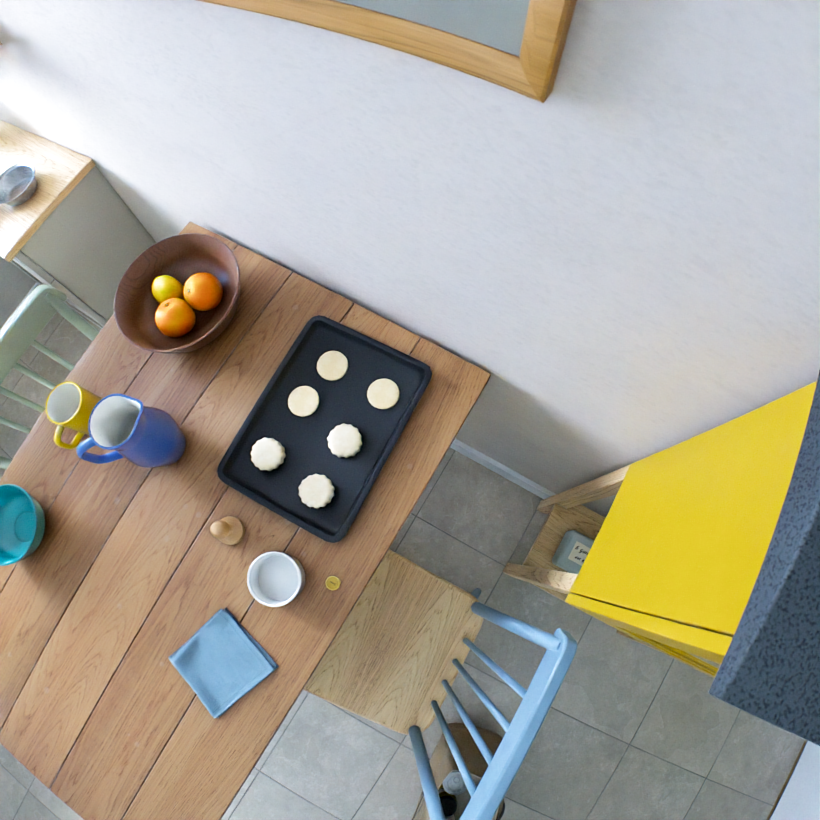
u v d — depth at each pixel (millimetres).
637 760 1328
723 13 224
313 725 1368
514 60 317
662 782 1303
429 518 1559
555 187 436
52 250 1024
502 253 577
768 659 293
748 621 312
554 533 1315
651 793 1293
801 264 347
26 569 776
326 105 487
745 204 334
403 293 820
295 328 915
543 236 509
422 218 597
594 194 418
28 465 834
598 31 279
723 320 462
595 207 431
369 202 623
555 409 913
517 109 377
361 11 336
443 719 901
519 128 394
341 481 833
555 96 346
